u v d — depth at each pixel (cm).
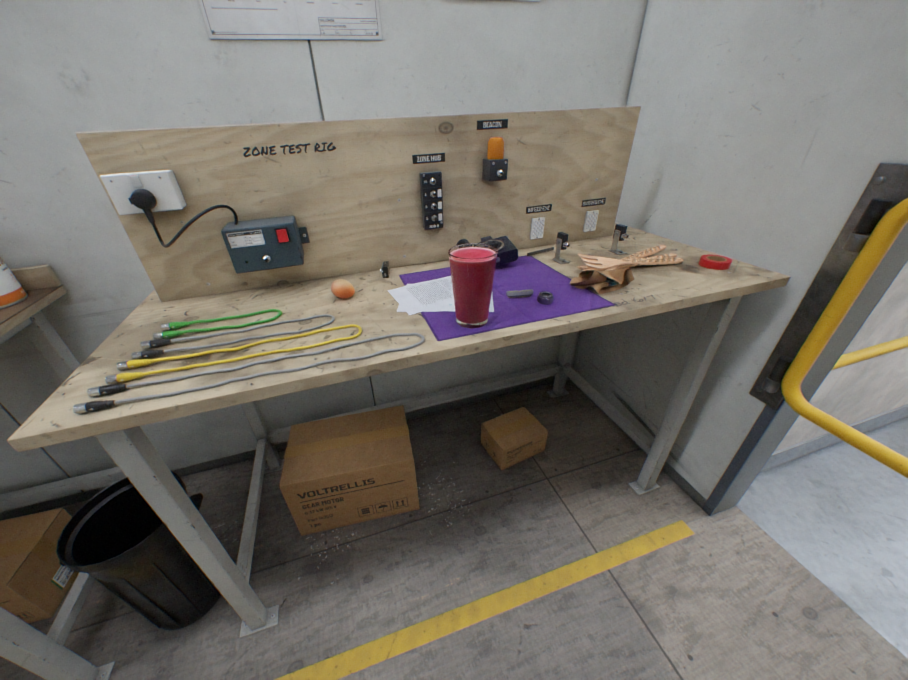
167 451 135.9
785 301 87.8
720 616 96.3
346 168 82.2
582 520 120.8
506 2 97.0
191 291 85.5
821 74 74.1
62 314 102.8
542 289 81.3
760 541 112.4
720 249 100.3
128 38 79.7
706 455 117.0
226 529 123.6
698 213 104.3
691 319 112.9
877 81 67.1
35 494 118.7
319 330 68.6
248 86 89.9
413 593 104.3
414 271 95.0
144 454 61.4
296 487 107.7
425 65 98.7
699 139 100.1
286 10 84.8
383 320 72.0
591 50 109.5
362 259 94.1
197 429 134.9
